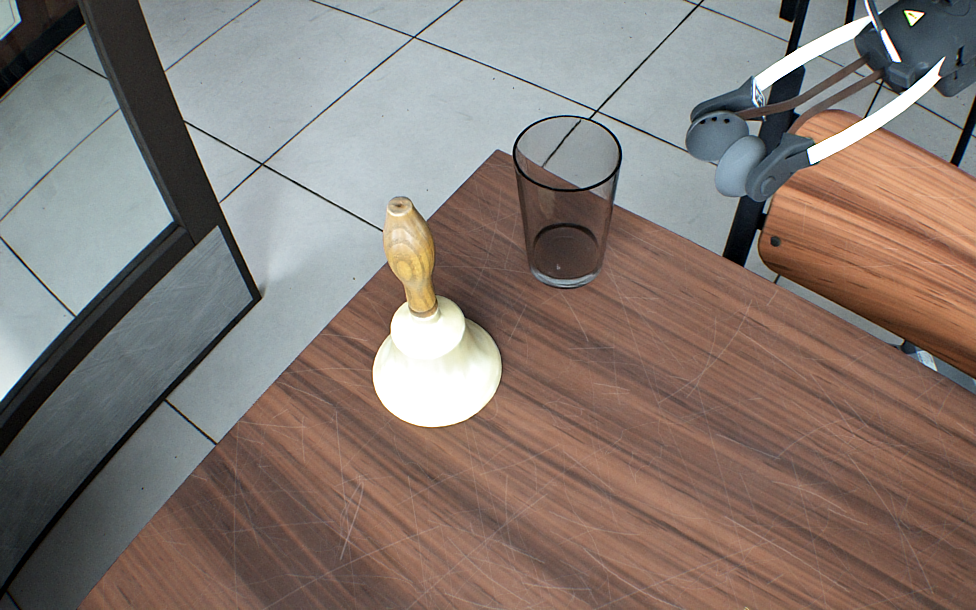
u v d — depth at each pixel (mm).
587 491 473
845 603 418
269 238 1591
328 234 1588
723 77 1809
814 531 447
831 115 552
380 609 437
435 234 591
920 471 461
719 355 521
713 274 558
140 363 1279
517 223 593
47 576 1184
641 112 1746
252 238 1594
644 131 1710
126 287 1183
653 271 562
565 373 520
